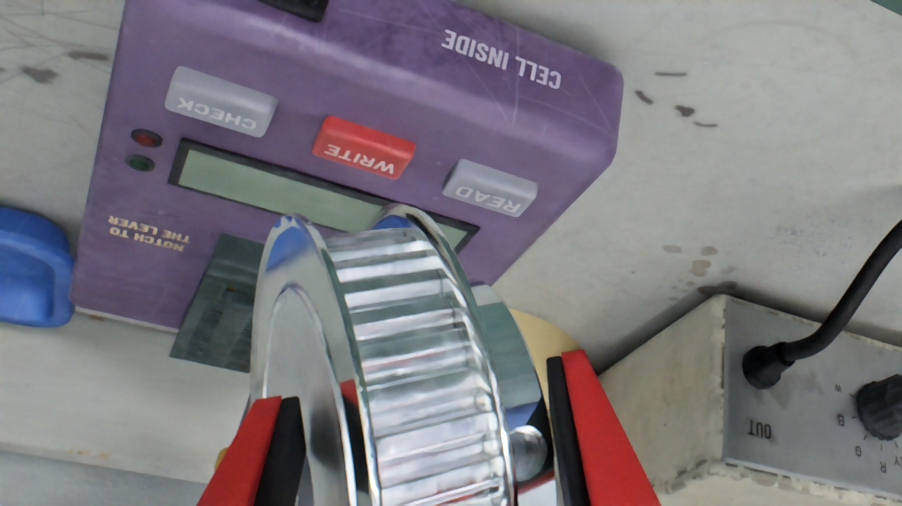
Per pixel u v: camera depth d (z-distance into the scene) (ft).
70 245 1.068
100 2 0.751
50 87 0.839
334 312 0.343
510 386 0.379
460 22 0.693
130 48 0.612
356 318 0.344
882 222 0.997
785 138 0.881
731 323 1.056
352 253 0.383
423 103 0.653
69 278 1.016
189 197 0.753
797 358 0.984
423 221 0.395
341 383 0.336
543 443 0.376
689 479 0.981
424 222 0.394
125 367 1.202
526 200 0.723
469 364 0.350
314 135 0.683
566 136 0.694
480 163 0.708
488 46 0.696
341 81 0.633
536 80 0.703
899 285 1.109
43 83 0.835
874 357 1.147
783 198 0.963
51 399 1.143
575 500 0.320
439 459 0.331
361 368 0.319
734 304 1.072
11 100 0.855
